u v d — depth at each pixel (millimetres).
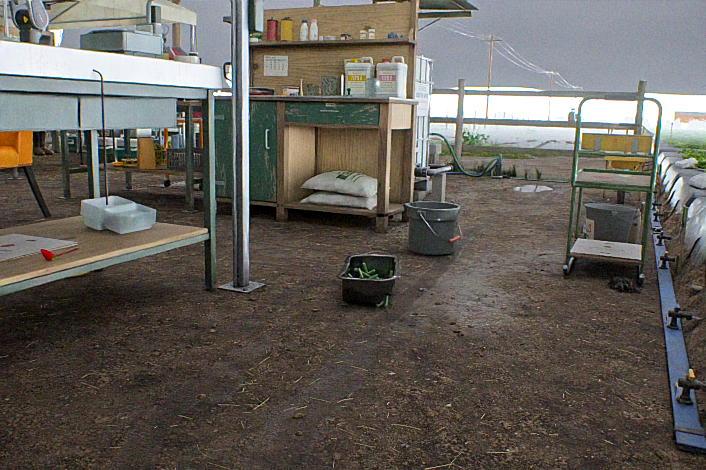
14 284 1738
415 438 1457
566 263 3022
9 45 1620
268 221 4290
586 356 1991
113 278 2747
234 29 2442
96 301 2412
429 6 7780
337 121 3982
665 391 1742
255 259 3178
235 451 1379
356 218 4494
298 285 2729
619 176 3171
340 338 2099
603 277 3009
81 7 9447
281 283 2747
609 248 3139
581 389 1745
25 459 1312
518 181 7497
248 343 2029
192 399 1623
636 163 5996
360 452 1391
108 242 2217
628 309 2503
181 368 1813
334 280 2824
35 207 4595
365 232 3986
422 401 1647
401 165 4392
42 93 1931
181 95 2302
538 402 1658
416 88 4886
